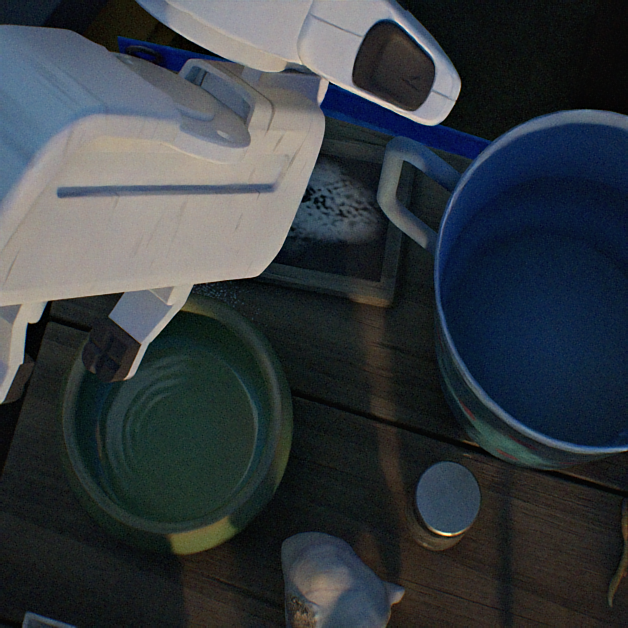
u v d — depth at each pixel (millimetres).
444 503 770
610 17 1565
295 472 833
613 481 837
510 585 821
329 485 832
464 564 823
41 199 501
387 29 542
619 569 822
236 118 588
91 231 536
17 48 502
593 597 821
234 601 814
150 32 1590
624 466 840
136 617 811
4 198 484
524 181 786
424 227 816
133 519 763
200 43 534
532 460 780
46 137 482
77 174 516
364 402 844
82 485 766
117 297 854
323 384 846
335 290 850
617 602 821
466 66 1758
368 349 851
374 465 835
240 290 858
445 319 702
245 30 521
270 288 858
